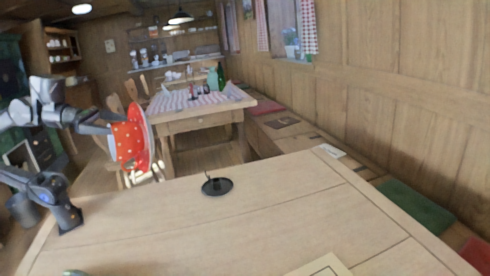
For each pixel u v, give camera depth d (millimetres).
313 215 536
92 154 2883
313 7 1434
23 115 383
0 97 1566
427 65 817
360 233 462
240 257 442
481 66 592
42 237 480
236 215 566
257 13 2369
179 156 2616
